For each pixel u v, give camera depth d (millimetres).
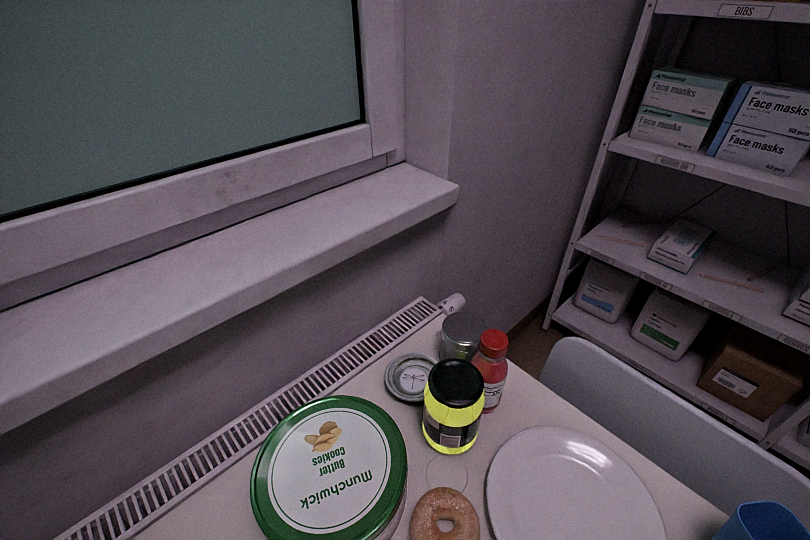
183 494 559
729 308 1130
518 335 1697
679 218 1407
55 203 477
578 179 1353
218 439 632
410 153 863
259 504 427
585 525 475
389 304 877
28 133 437
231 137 594
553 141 1081
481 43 698
